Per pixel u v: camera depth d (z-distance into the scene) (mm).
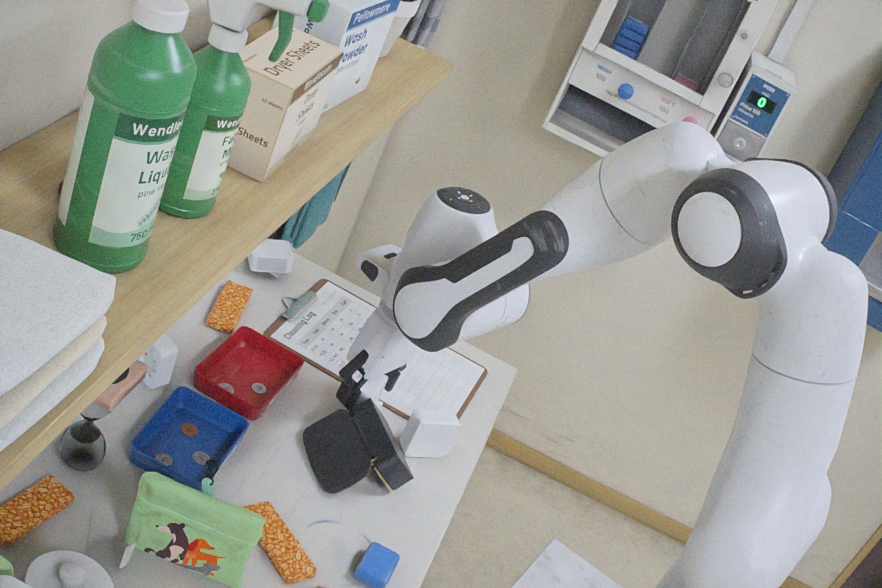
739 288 965
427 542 1362
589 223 1097
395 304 1229
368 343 1395
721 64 2187
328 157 1127
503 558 2639
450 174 2695
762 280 949
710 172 963
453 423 1476
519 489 2891
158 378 1382
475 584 2526
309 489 1359
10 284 658
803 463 978
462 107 2611
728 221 928
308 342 1611
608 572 2740
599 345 2775
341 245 2792
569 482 2973
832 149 2388
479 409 1646
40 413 651
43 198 864
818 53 2307
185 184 901
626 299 2699
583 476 2951
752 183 938
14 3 803
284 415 1460
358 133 1204
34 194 864
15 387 619
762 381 987
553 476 2979
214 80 856
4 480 621
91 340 690
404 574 1299
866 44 2263
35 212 844
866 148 2159
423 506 1416
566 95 2480
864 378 2597
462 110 2615
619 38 2320
